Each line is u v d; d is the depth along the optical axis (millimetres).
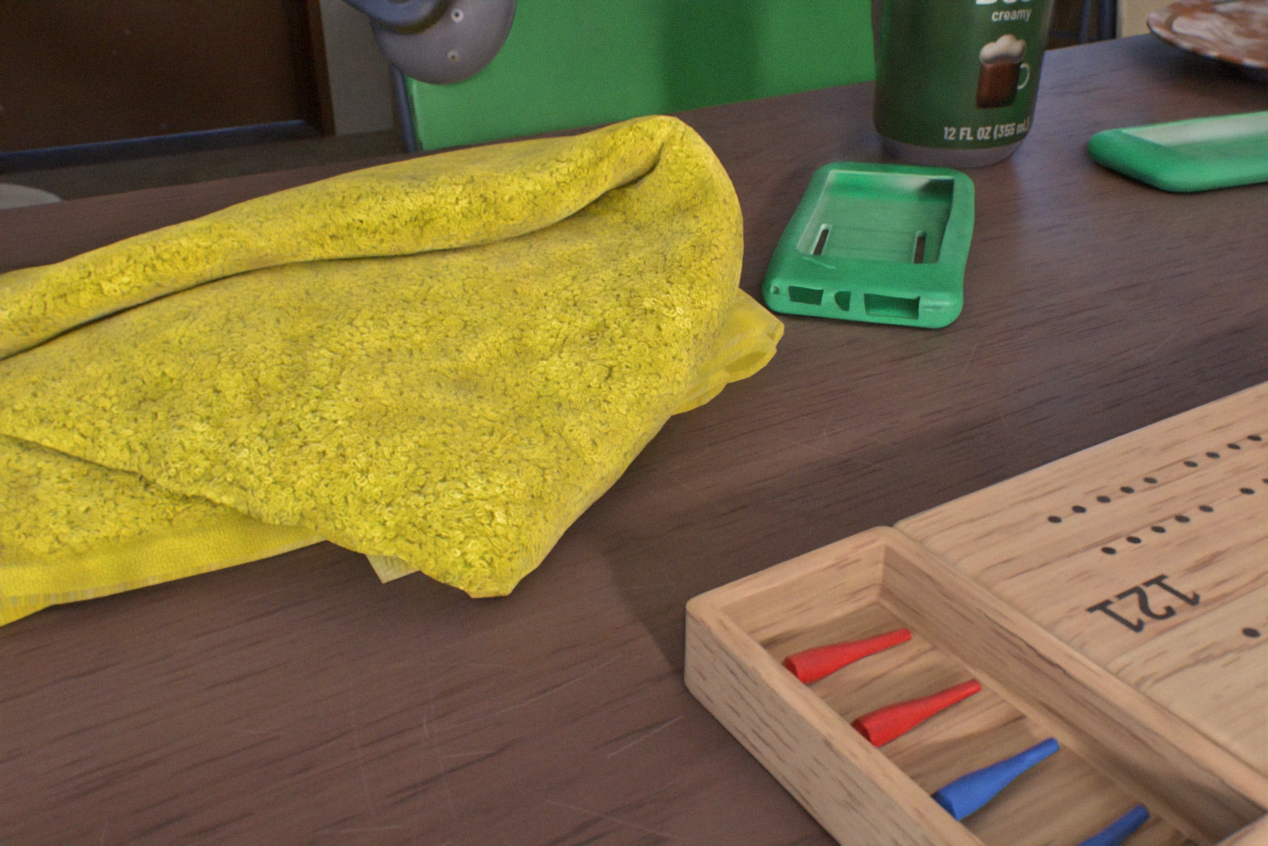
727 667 219
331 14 3122
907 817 185
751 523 288
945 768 210
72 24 3013
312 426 265
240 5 3166
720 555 276
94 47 3054
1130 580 234
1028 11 495
